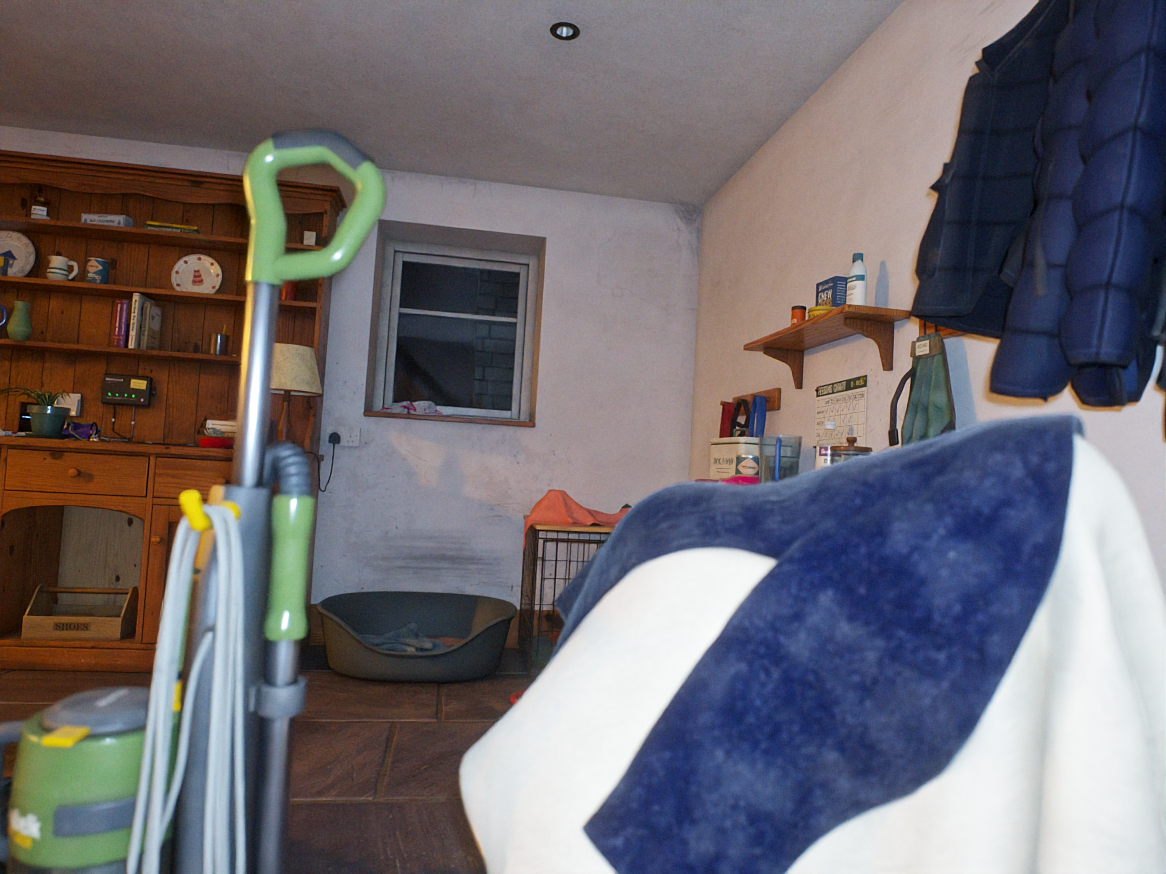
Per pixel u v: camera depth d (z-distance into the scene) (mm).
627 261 3592
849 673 622
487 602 3293
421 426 3394
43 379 3093
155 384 3169
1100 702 522
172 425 3175
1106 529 571
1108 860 507
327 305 3251
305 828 1664
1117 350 785
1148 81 753
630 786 626
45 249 3112
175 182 3036
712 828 602
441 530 3392
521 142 3041
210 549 714
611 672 689
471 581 3407
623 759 646
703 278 3575
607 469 3537
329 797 1821
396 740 2220
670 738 633
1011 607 545
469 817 730
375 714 2434
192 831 690
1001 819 543
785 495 713
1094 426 1312
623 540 796
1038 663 576
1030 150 1107
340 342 3345
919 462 652
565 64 2426
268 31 2323
